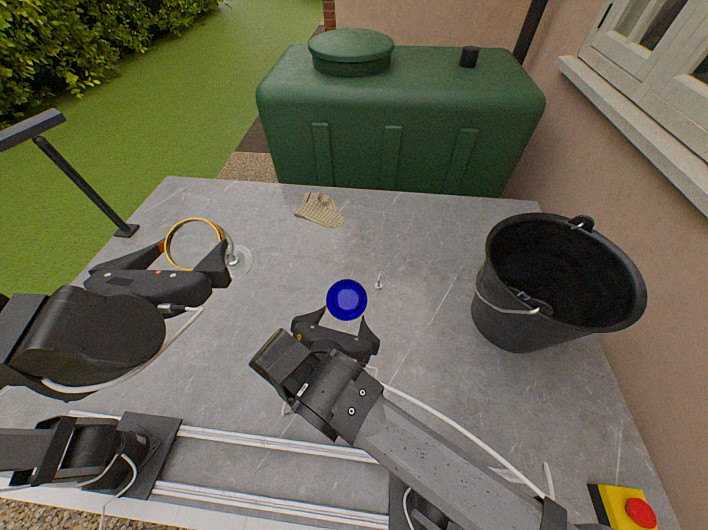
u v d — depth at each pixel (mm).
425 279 873
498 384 680
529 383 681
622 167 899
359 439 252
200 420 635
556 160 1238
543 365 708
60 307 183
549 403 654
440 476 230
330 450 585
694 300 674
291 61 1214
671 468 699
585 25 1113
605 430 620
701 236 668
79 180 824
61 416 443
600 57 1031
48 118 723
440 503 222
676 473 687
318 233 998
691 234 690
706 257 655
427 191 1338
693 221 687
